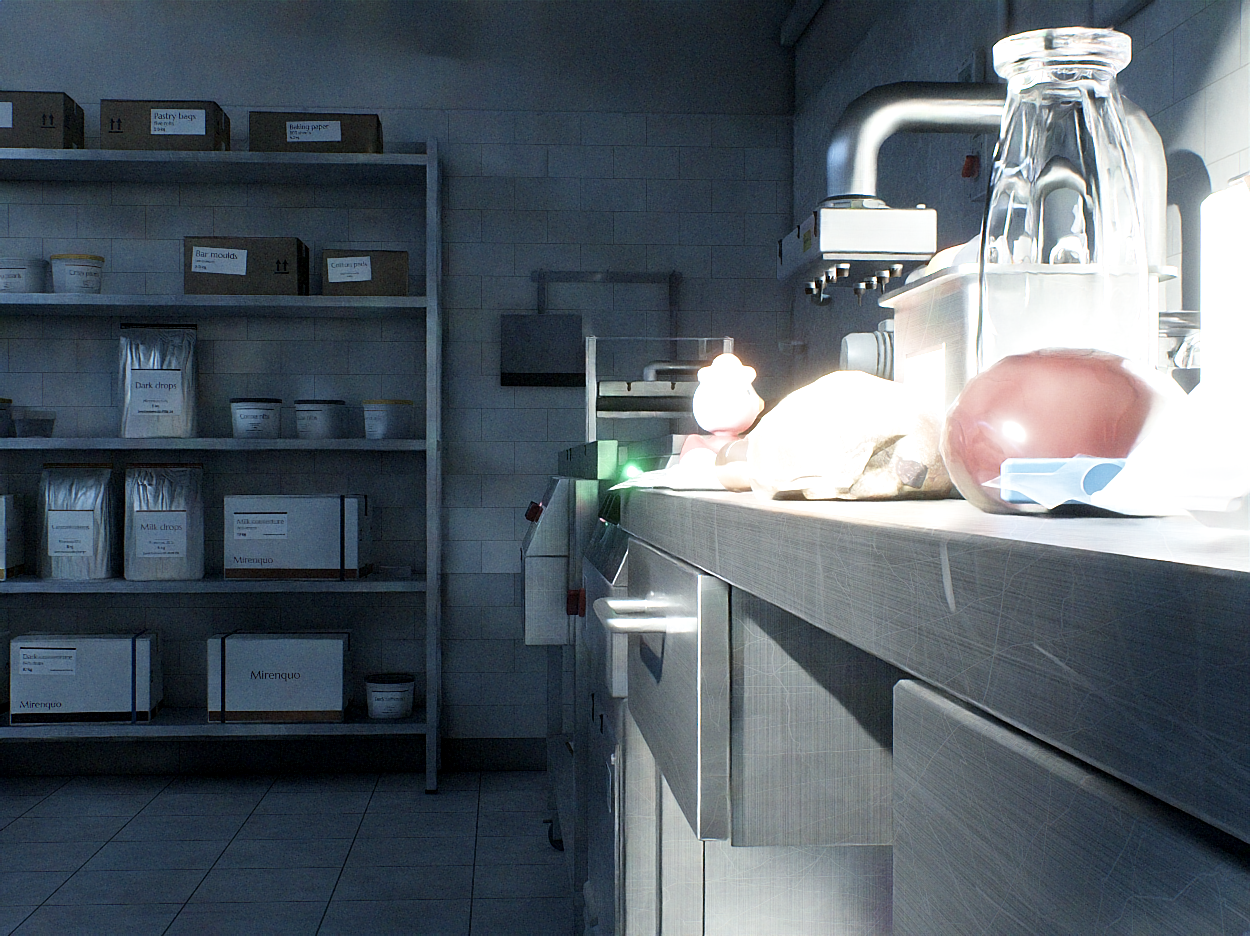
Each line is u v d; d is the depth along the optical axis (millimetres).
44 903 3499
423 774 4986
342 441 4661
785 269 2013
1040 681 330
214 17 4979
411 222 5017
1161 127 2244
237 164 4673
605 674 1718
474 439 5033
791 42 5041
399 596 5021
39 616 4948
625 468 2169
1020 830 352
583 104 5056
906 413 790
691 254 5076
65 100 4660
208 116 4669
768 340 5093
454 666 5033
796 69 5069
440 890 3613
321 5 5001
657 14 5070
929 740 427
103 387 4957
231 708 4672
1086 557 309
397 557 5020
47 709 4629
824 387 796
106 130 4654
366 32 5010
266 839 4107
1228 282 704
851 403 786
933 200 3432
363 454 5011
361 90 5010
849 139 1915
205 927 3318
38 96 4640
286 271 4686
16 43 4940
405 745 5024
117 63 4960
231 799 4604
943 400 855
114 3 4959
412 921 3365
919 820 437
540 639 2781
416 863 3860
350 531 4678
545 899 3539
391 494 5017
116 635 4739
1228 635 245
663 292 5070
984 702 368
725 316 5084
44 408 4946
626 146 5060
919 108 1919
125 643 4657
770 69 5095
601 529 2096
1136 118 1937
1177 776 263
